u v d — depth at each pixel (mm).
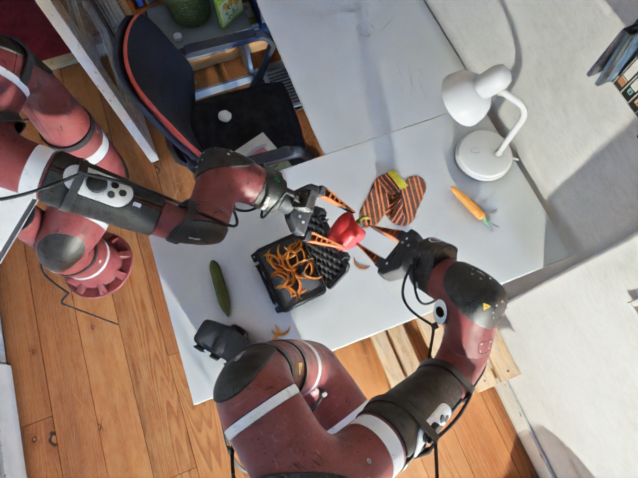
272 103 1837
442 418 667
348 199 1446
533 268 1362
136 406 1932
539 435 1723
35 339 2032
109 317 2063
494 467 1838
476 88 1163
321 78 1608
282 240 1324
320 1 1731
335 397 881
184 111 1585
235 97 1852
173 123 1360
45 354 2010
